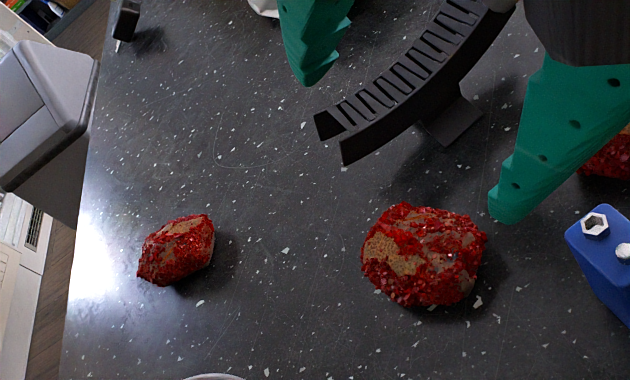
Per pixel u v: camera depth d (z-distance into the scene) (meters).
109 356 0.352
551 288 0.210
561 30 0.058
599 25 0.055
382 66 0.349
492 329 0.215
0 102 1.522
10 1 4.830
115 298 0.385
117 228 0.438
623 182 0.215
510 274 0.223
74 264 0.448
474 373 0.210
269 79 0.424
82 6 4.976
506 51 0.293
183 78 0.521
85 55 1.707
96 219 0.468
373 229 0.250
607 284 0.161
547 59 0.076
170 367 0.312
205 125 0.444
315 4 0.113
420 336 0.232
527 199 0.097
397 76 0.288
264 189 0.352
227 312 0.310
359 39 0.381
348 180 0.310
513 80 0.279
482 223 0.244
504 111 0.271
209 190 0.388
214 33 0.536
